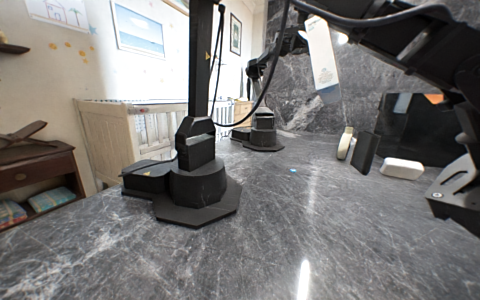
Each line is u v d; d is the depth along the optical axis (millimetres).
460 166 176
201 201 320
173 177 321
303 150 724
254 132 731
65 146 999
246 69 837
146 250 244
